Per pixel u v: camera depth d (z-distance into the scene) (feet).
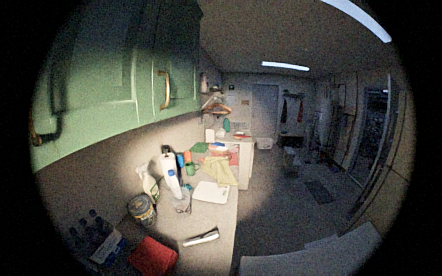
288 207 4.262
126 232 0.965
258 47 4.994
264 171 7.525
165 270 0.541
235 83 11.217
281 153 10.051
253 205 4.758
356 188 3.599
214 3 1.971
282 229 3.205
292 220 3.500
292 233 2.891
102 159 1.088
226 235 1.264
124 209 1.306
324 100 6.752
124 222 1.127
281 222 3.551
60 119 0.194
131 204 1.223
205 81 4.605
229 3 1.977
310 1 1.144
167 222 1.398
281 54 5.430
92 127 0.427
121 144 1.493
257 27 3.171
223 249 1.036
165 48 1.079
